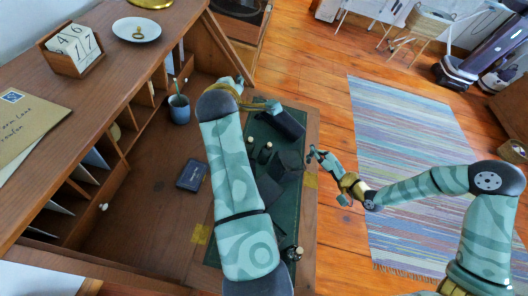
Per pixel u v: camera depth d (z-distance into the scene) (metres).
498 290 0.336
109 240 0.515
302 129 0.757
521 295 1.469
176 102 0.734
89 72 0.428
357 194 0.529
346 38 3.143
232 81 0.400
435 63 3.062
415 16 2.546
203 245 0.551
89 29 0.410
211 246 0.553
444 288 0.387
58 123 0.354
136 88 0.440
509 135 2.488
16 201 0.281
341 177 0.558
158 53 0.503
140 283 0.398
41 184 0.298
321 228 1.445
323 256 1.346
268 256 0.201
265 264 0.197
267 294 0.189
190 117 0.764
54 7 0.484
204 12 0.724
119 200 0.570
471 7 2.578
